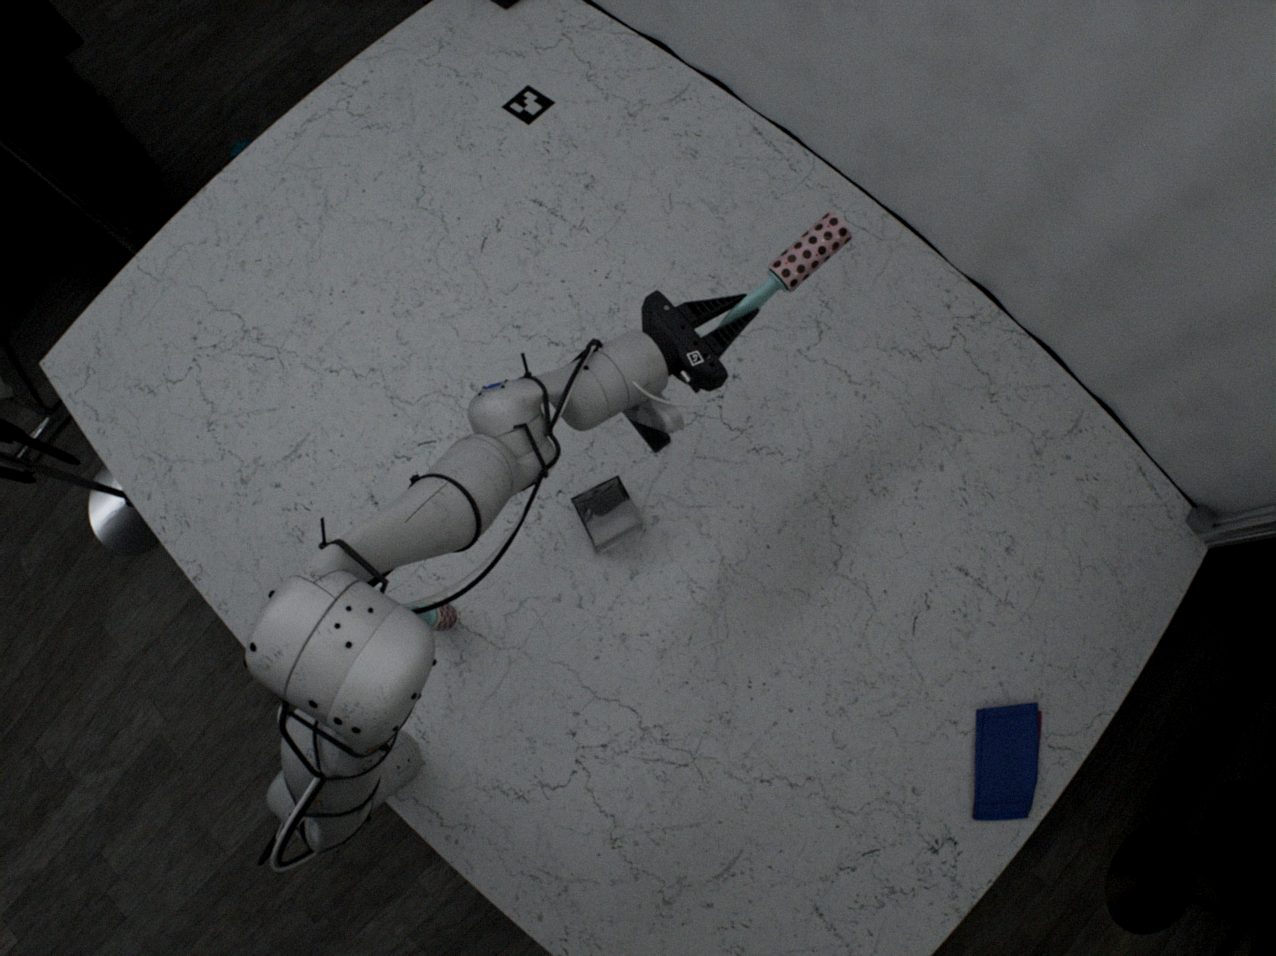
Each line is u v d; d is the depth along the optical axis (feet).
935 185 3.454
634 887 3.171
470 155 3.952
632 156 3.942
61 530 6.412
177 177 7.242
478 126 3.996
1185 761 5.879
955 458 3.582
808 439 3.603
